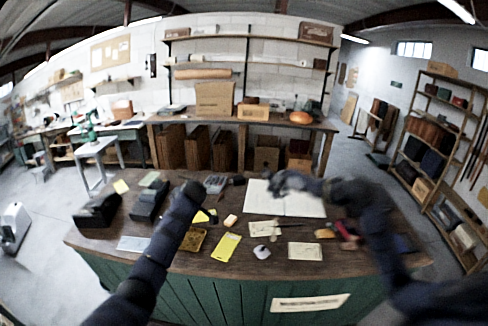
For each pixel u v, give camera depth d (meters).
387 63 3.636
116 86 2.186
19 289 0.601
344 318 1.020
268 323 0.964
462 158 2.007
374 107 4.131
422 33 2.282
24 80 1.338
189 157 2.264
